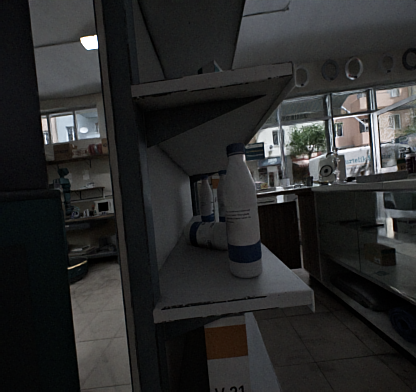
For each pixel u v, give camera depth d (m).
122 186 0.276
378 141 3.934
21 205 0.300
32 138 0.327
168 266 0.446
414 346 0.987
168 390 0.311
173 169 0.756
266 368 0.531
